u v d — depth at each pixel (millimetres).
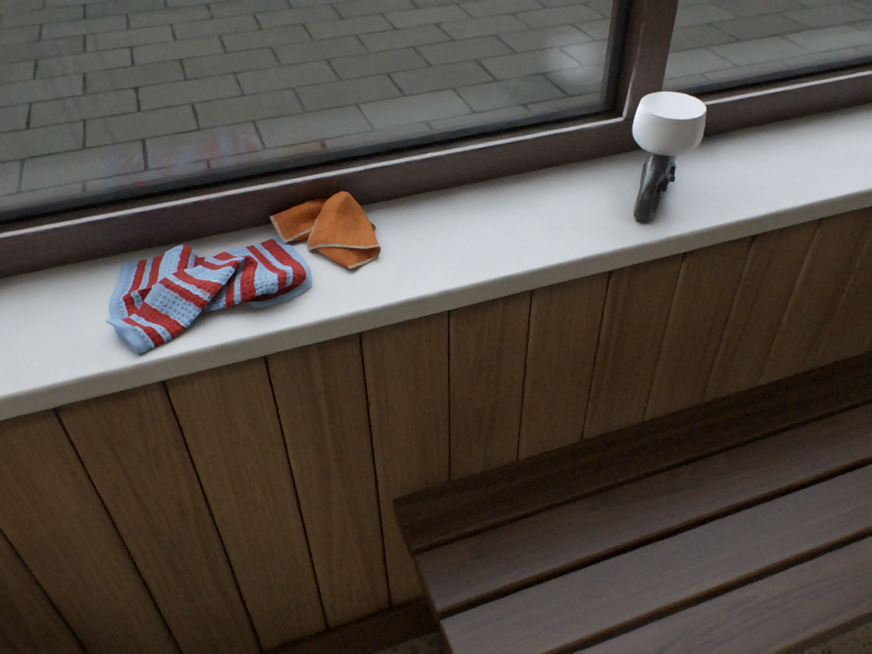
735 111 1039
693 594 872
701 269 970
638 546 937
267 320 754
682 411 1093
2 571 860
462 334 887
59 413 752
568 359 988
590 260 834
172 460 846
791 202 913
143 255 845
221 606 1055
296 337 753
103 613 972
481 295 808
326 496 986
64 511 836
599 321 962
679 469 1011
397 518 972
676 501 971
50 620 943
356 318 765
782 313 1098
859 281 1118
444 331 872
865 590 872
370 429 942
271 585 1067
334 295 784
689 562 904
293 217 862
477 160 938
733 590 875
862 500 969
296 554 1042
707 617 849
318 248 837
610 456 1031
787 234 986
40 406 695
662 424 1074
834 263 1065
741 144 1032
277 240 860
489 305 873
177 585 990
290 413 867
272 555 1024
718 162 993
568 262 826
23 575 876
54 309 772
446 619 852
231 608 1067
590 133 974
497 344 920
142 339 719
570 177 968
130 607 984
